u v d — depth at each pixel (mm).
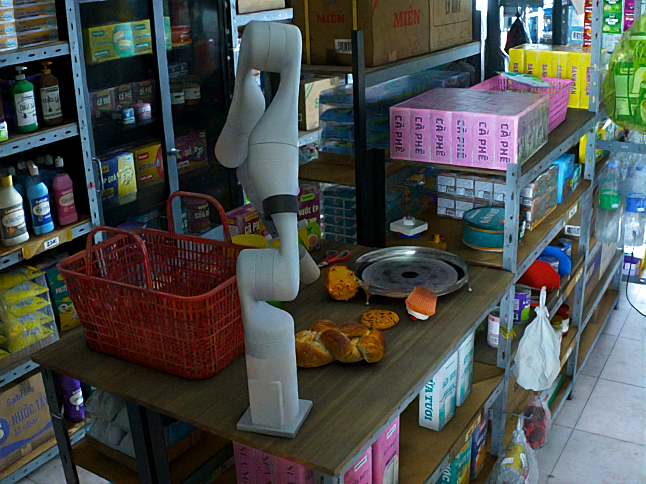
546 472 2719
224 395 1514
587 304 3283
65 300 2860
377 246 2302
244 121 1518
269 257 1294
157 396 1516
